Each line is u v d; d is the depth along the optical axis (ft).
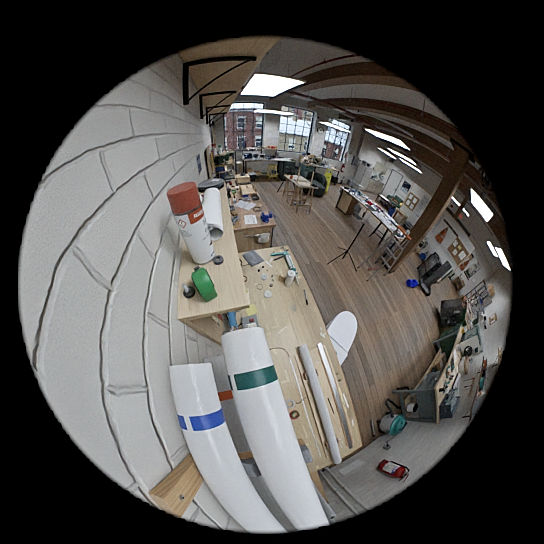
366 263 8.683
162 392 0.458
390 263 8.120
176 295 0.987
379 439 2.684
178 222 0.782
